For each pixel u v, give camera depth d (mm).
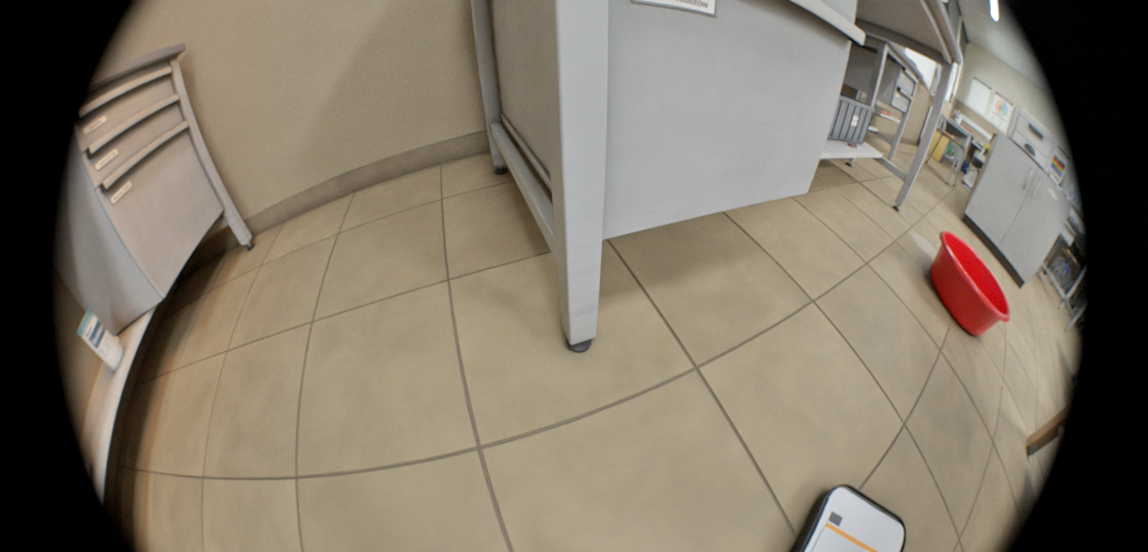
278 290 574
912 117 1820
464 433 377
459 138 933
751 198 388
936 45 293
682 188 331
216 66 351
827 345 436
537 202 454
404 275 593
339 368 437
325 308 532
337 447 339
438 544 265
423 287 571
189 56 251
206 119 430
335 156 788
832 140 751
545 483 331
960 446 202
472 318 515
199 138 407
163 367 350
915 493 199
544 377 438
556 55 183
